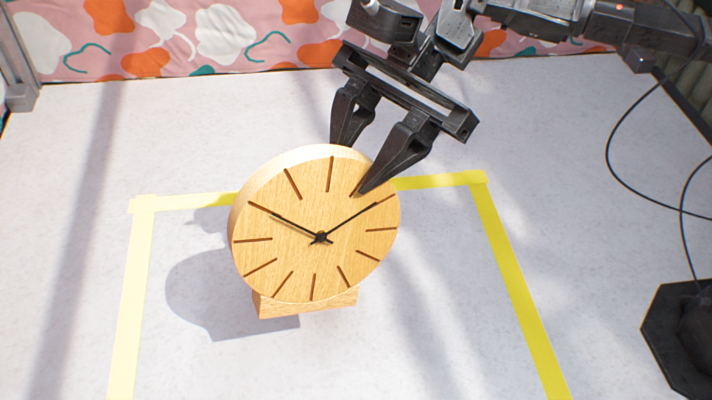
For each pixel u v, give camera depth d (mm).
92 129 994
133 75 1093
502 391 695
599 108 1082
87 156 948
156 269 800
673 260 841
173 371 699
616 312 777
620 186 942
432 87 487
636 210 906
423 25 1107
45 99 1045
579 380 708
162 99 1056
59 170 924
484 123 1040
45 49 1029
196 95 1067
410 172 947
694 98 1897
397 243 845
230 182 918
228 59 1096
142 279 788
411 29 451
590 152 996
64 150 956
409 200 905
